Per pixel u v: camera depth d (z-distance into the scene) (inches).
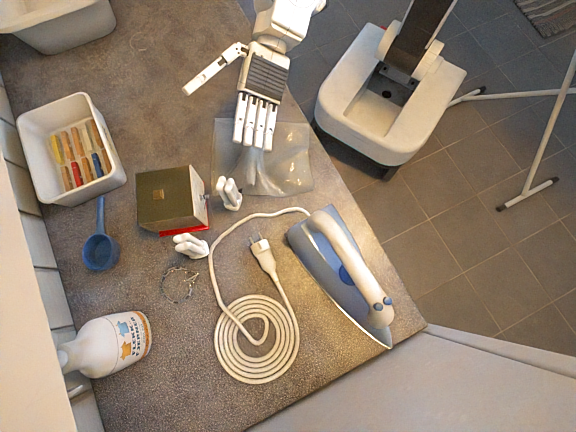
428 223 60.25
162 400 20.90
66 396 2.79
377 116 57.18
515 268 57.76
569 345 54.02
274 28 18.50
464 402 12.52
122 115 27.03
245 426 20.44
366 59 53.15
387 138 48.93
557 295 56.37
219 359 21.32
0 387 2.26
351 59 53.17
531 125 66.09
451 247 58.92
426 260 58.27
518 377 12.36
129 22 29.87
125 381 21.23
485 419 11.05
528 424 9.91
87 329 16.68
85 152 25.93
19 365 2.49
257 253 22.35
